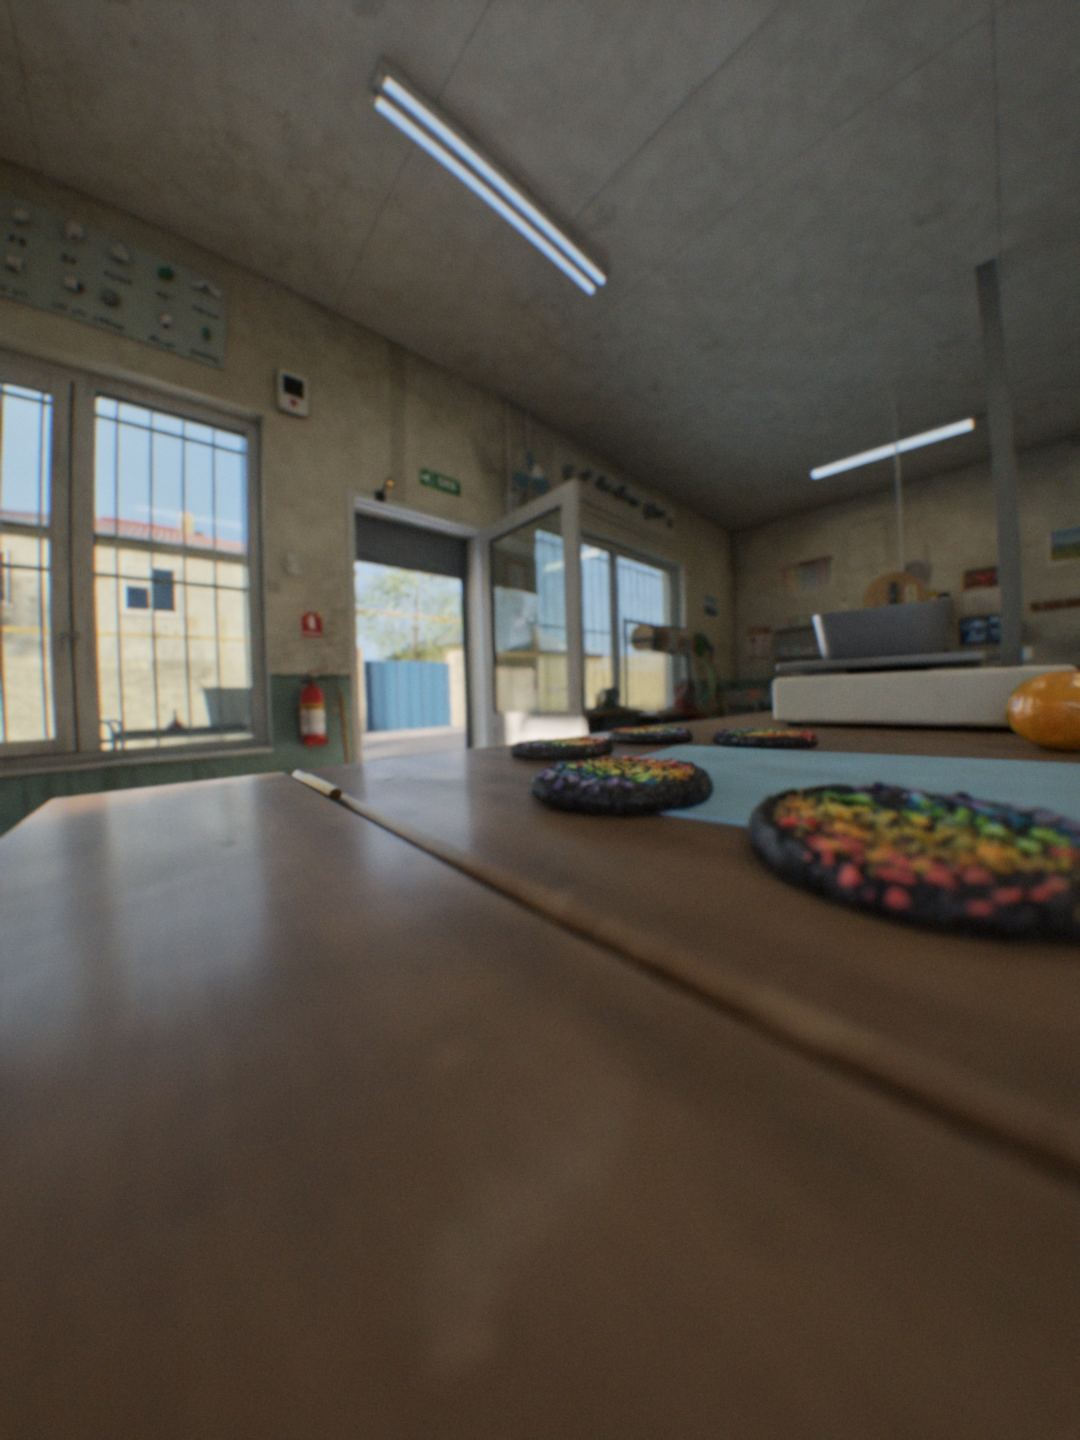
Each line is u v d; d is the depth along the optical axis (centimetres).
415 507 255.6
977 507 385.9
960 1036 6.3
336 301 215.1
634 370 274.7
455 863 15.5
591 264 197.4
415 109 132.7
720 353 259.9
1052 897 8.4
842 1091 5.6
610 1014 7.3
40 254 142.7
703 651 437.7
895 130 141.2
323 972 8.7
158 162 144.4
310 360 213.4
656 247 192.5
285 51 118.1
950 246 184.9
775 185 163.9
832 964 8.4
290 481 208.8
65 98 120.6
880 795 16.1
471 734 319.5
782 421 329.5
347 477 228.0
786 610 522.3
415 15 112.6
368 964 9.0
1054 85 121.9
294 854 15.7
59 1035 6.7
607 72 128.6
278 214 169.5
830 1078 5.8
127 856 15.6
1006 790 20.5
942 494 404.8
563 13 113.7
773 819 14.3
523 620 258.0
